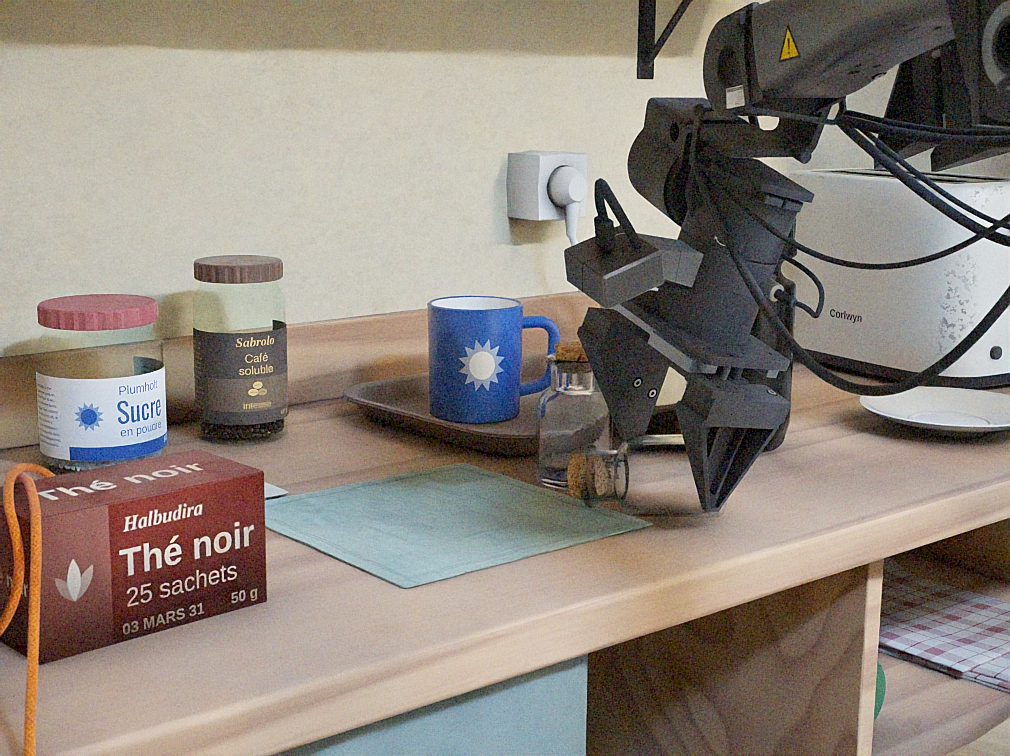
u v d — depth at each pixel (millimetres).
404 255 1395
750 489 1078
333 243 1343
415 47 1366
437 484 1076
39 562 713
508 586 871
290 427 1247
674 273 895
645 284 874
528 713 859
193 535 802
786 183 895
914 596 1555
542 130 1478
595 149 1527
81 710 698
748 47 850
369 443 1197
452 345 1236
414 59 1367
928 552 1704
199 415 1191
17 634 764
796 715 1156
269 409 1185
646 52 1546
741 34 849
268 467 1122
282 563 907
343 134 1331
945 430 1206
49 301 1101
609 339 966
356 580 879
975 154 968
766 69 831
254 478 824
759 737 1188
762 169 914
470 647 794
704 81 898
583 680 883
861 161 1807
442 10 1378
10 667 747
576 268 878
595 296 872
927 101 908
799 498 1057
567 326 1521
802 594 1136
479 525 979
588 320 977
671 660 1253
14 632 766
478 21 1407
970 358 1395
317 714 737
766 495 1064
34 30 1140
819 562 979
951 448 1202
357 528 969
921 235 1398
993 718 1283
